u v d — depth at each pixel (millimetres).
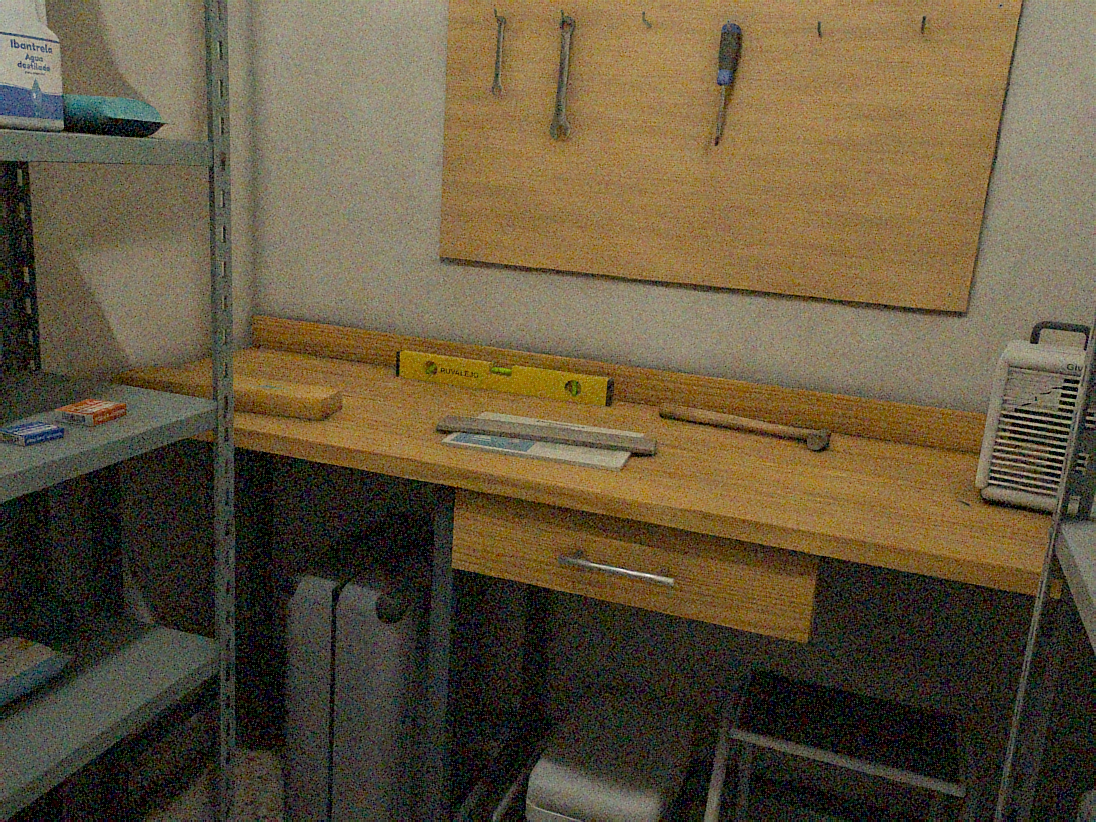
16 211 1579
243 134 2104
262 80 2103
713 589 1408
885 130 1706
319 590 1736
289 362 2086
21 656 1430
